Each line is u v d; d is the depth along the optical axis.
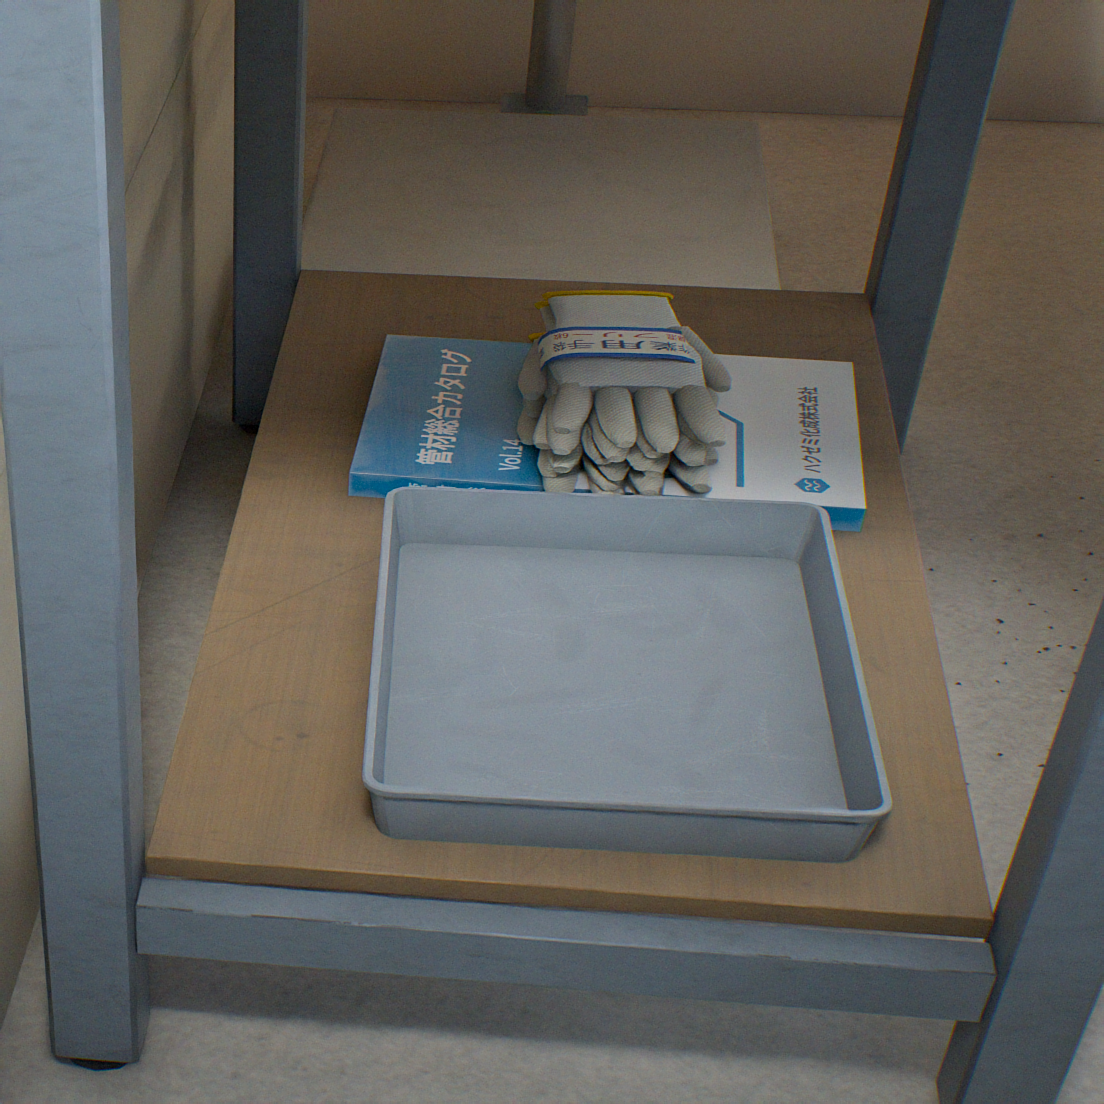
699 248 2.053
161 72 1.597
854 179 2.354
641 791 1.262
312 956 1.228
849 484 1.499
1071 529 1.785
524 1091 1.300
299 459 1.579
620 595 1.424
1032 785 1.521
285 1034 1.341
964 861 1.213
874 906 1.185
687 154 2.231
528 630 1.394
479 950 1.206
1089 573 1.733
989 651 1.650
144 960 1.289
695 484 1.470
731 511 1.441
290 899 1.223
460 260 2.042
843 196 2.319
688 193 2.153
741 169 2.198
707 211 2.119
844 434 1.554
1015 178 2.348
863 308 1.754
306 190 2.358
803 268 2.182
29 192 0.928
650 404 1.477
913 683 1.347
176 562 1.771
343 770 1.288
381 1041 1.335
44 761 1.150
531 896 1.210
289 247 1.803
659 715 1.320
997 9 1.595
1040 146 2.416
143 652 1.670
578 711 1.325
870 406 1.626
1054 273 2.162
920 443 1.901
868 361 1.682
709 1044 1.328
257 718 1.331
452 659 1.370
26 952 1.405
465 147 2.256
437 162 2.226
